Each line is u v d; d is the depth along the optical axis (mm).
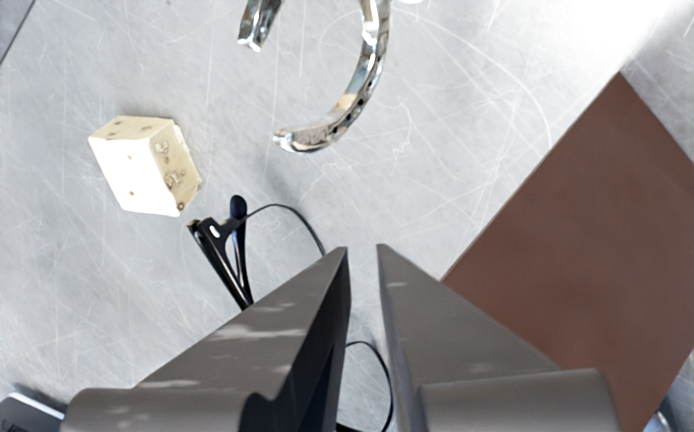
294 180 492
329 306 176
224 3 451
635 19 349
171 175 518
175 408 126
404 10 400
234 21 454
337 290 183
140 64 506
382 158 452
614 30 356
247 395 128
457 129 419
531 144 403
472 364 146
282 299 171
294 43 442
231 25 456
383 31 333
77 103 554
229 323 164
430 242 465
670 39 346
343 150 462
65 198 615
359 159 460
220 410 125
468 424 121
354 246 495
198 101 498
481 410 122
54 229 643
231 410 125
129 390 131
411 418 146
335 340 181
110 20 500
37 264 682
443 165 435
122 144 515
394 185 457
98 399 128
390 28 335
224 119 495
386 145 446
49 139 589
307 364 160
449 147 427
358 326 529
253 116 482
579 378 126
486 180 426
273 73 459
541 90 386
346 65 433
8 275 715
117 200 585
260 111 478
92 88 539
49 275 681
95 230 617
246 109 482
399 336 156
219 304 588
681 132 364
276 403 141
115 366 703
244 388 144
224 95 485
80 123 563
